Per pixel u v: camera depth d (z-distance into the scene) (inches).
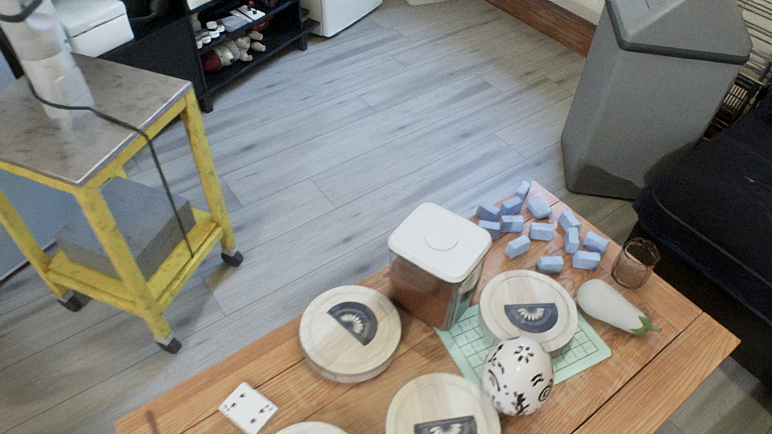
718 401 56.48
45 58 40.26
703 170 56.91
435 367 40.86
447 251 39.05
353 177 79.17
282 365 40.72
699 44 58.54
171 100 46.39
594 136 69.88
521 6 112.11
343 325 41.45
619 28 61.80
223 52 88.26
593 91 69.87
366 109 90.74
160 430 37.03
